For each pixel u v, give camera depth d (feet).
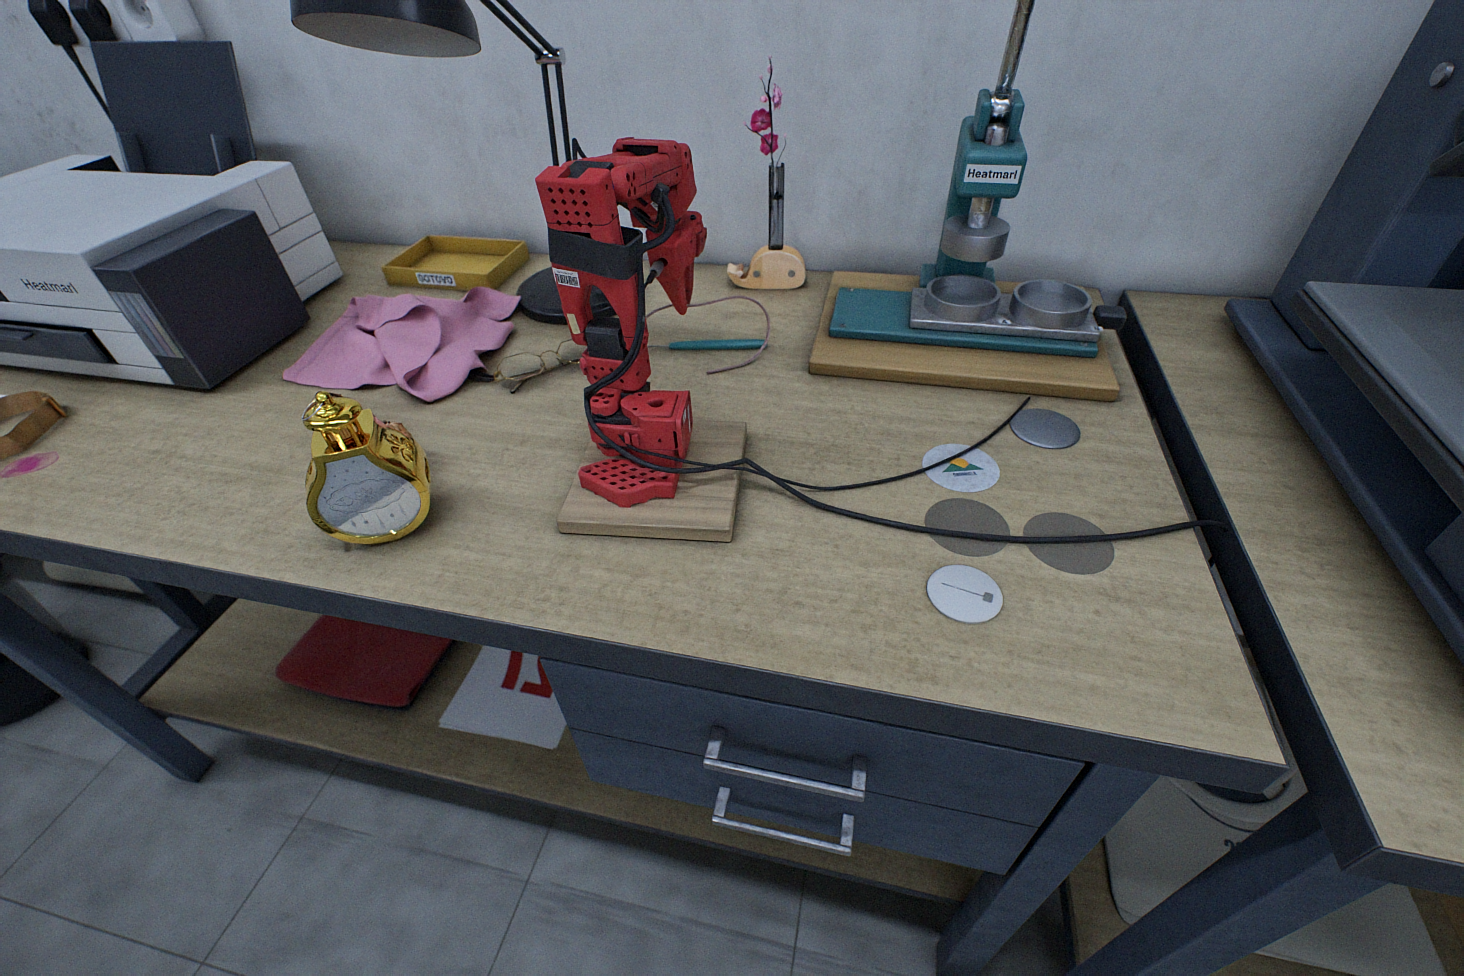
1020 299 2.357
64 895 3.594
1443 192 1.854
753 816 2.340
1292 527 1.764
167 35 2.894
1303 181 2.433
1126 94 2.380
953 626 1.569
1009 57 1.954
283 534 1.890
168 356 2.365
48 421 2.327
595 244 1.542
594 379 1.843
